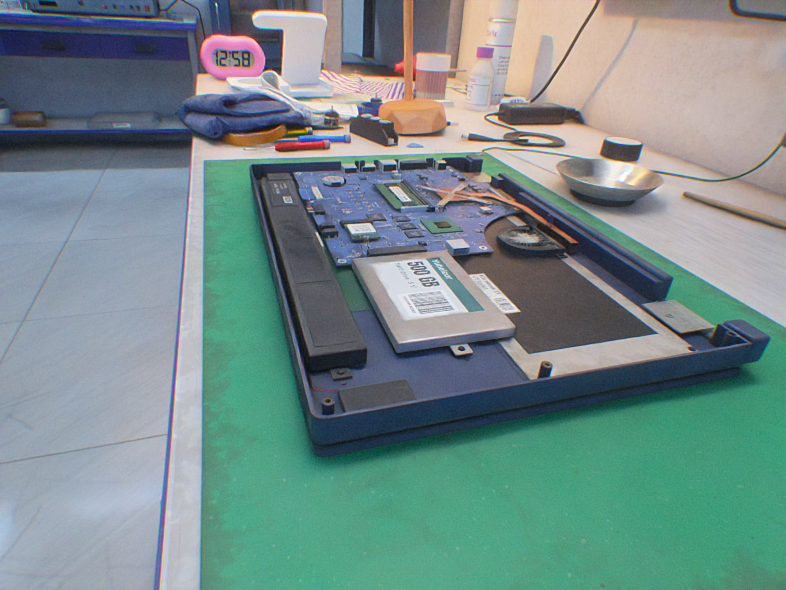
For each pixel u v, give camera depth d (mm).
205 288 334
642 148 747
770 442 239
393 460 218
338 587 170
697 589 177
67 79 3150
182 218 2338
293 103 712
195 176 534
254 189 452
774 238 466
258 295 329
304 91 940
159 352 1480
